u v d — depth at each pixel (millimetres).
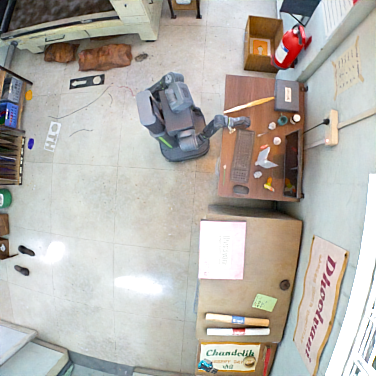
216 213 1733
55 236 2632
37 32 1920
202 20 2416
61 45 2479
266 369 1650
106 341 2642
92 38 2388
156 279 2558
